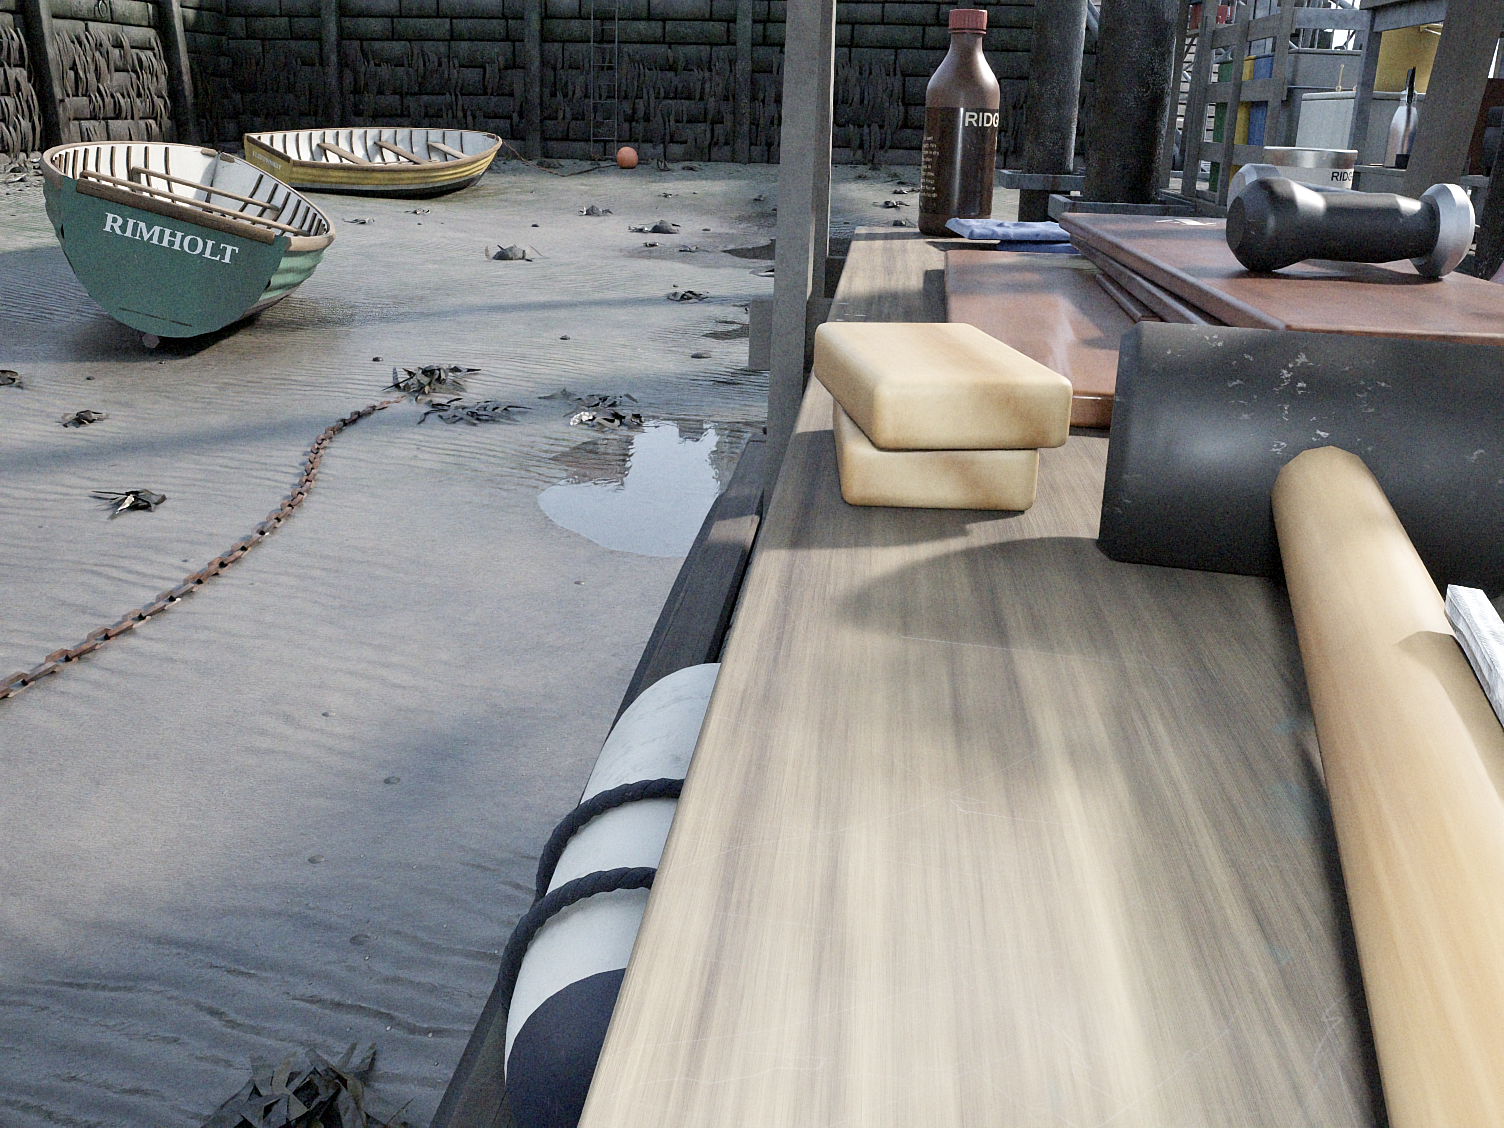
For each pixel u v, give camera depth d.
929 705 0.246
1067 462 0.423
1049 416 0.350
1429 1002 0.127
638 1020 0.159
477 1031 0.669
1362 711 0.181
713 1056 0.153
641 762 0.550
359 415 5.711
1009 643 0.276
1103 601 0.302
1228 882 0.191
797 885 0.188
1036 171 10.699
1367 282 0.565
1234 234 0.592
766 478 0.937
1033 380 0.348
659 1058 0.152
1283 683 0.259
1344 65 5.623
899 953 0.173
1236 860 0.196
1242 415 0.290
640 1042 0.155
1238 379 0.293
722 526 1.243
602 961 0.427
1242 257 0.590
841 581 0.310
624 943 0.430
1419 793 0.156
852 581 0.311
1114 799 0.214
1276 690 0.256
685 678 0.628
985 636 0.280
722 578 1.105
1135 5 6.867
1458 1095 0.116
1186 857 0.197
